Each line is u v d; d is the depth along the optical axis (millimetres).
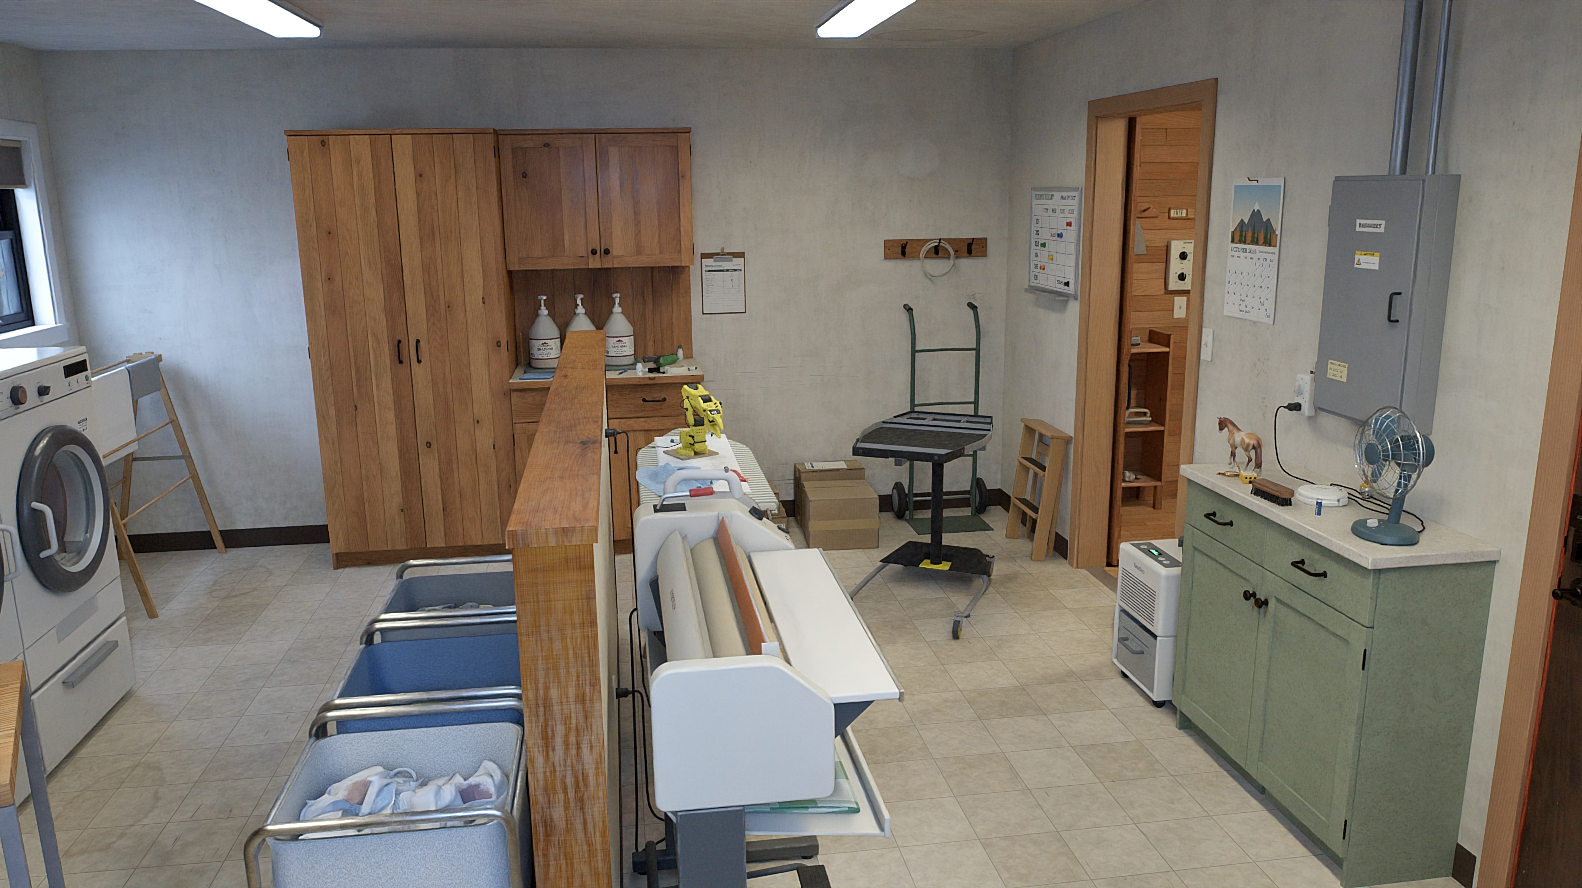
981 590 4799
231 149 5364
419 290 5167
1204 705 3502
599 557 2302
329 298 5119
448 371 5265
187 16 4278
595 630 1829
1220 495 3335
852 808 2106
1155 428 6075
